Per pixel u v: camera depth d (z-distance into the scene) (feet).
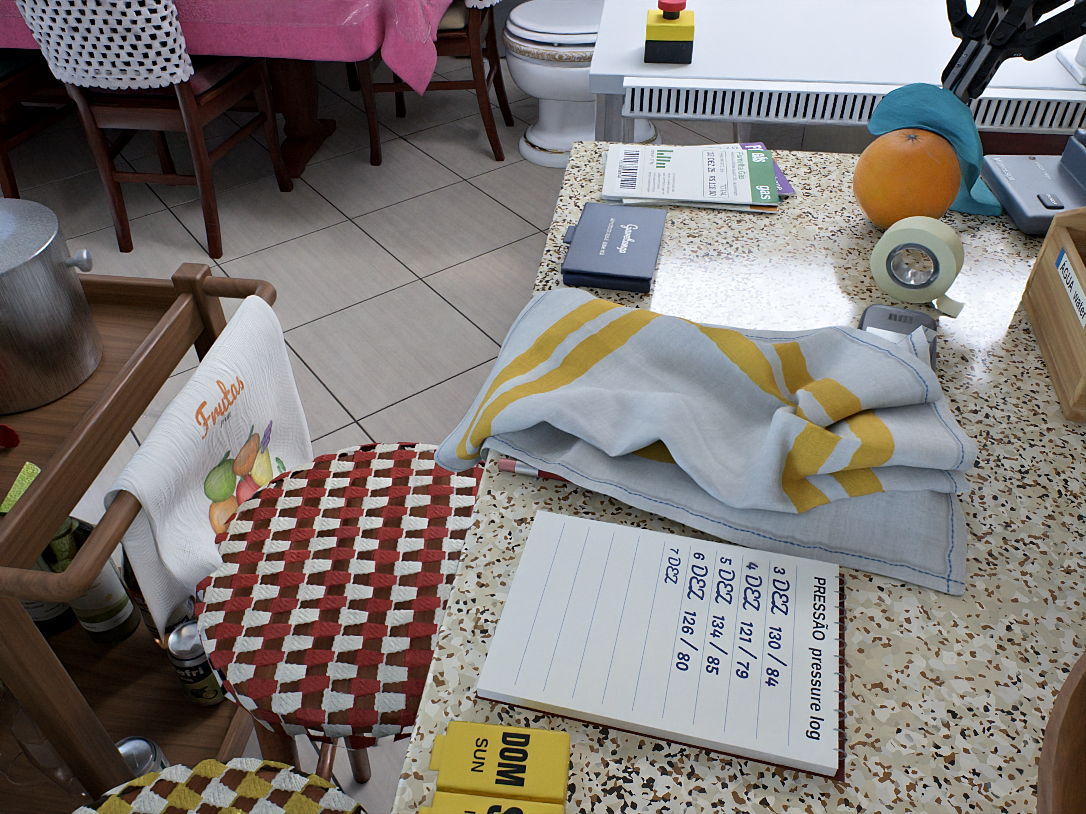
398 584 2.629
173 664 3.740
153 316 3.185
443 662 1.301
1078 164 2.249
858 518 1.458
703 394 1.741
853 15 4.650
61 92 9.046
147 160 9.961
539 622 1.322
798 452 1.447
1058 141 9.297
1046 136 9.292
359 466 3.007
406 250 8.397
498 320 7.513
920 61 4.141
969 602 1.364
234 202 9.176
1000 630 1.325
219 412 2.678
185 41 7.477
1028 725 1.210
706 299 1.996
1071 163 2.281
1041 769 0.866
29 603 4.087
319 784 2.162
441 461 1.866
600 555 1.416
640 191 2.341
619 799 1.143
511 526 1.497
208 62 7.908
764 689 1.232
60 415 2.783
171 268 8.228
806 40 4.377
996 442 1.631
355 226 8.757
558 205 2.338
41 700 2.449
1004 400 1.719
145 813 2.125
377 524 2.774
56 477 2.456
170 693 4.017
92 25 6.932
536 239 8.509
